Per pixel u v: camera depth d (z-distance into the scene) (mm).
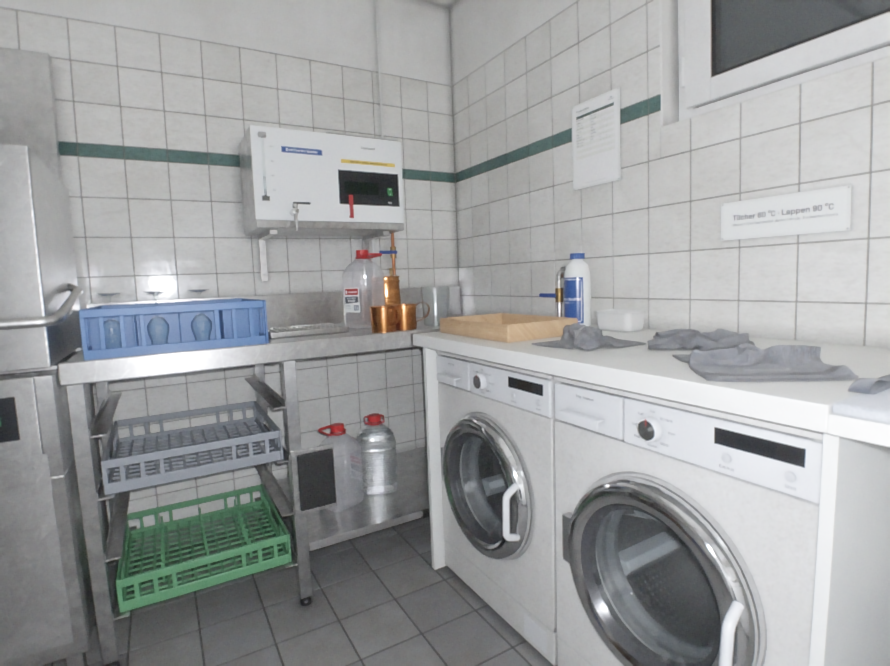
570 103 1863
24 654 1207
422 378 2588
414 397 2572
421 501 1932
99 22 1791
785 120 1233
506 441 1407
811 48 1225
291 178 1892
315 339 1584
